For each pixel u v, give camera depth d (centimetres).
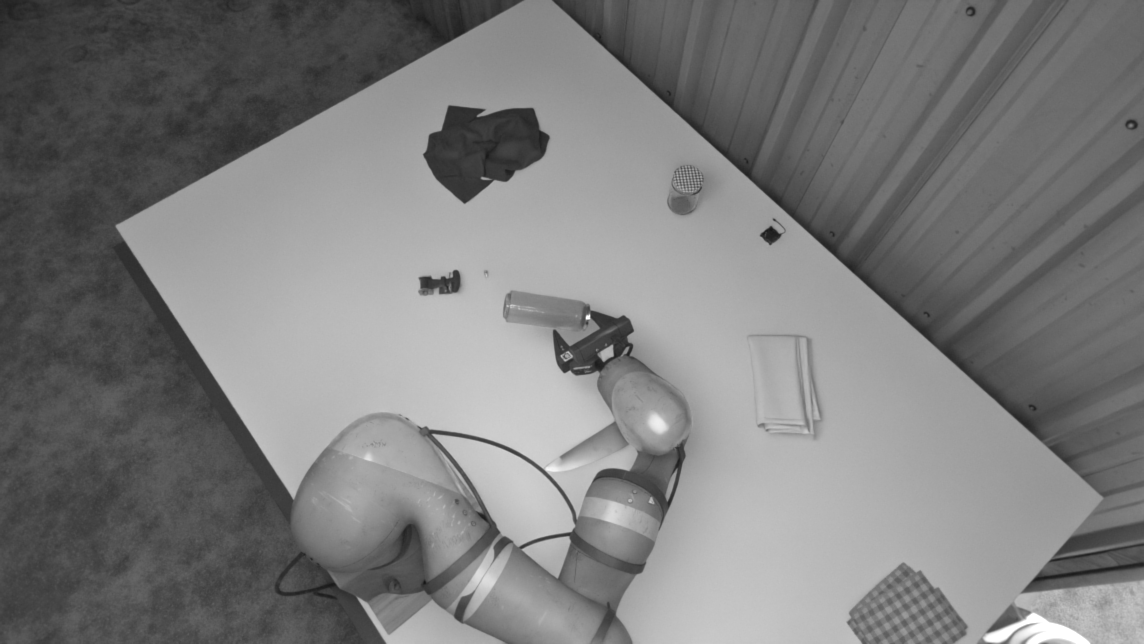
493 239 169.9
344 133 182.3
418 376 154.6
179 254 166.1
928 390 156.1
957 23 121.7
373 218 171.6
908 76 135.0
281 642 206.0
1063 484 147.9
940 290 163.1
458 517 104.8
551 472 146.4
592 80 191.9
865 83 144.5
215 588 211.7
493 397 153.0
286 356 155.9
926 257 160.3
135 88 292.0
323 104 290.9
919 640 133.7
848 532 142.7
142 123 284.5
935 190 146.9
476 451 147.9
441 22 299.1
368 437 103.7
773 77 164.0
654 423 118.2
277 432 148.6
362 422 106.0
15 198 268.1
